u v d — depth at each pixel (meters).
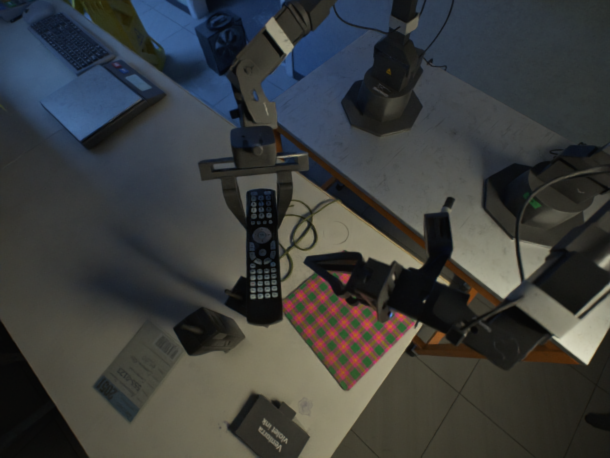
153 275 0.627
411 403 1.300
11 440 1.199
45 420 1.321
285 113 0.774
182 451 0.499
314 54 1.845
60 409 0.531
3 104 0.852
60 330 0.587
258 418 0.502
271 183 0.711
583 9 0.919
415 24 0.550
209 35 1.920
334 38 1.651
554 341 0.536
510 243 0.608
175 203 0.697
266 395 0.529
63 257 0.651
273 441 0.488
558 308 0.224
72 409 0.530
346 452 1.237
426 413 1.283
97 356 0.565
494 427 1.254
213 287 0.612
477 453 1.220
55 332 0.586
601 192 0.508
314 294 0.596
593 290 0.220
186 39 2.377
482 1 1.077
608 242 0.247
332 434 0.501
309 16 0.350
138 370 0.551
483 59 1.212
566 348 0.525
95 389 0.542
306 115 0.769
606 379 1.312
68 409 0.530
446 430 1.255
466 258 0.598
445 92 0.785
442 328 0.278
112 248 0.656
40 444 1.285
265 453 0.482
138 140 0.780
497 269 0.587
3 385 1.386
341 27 1.568
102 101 0.787
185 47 2.337
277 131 0.857
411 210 0.646
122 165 0.748
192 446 0.501
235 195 0.386
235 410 0.521
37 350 0.573
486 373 1.337
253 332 0.573
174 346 0.566
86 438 0.511
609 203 0.265
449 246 0.298
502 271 0.585
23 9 1.019
